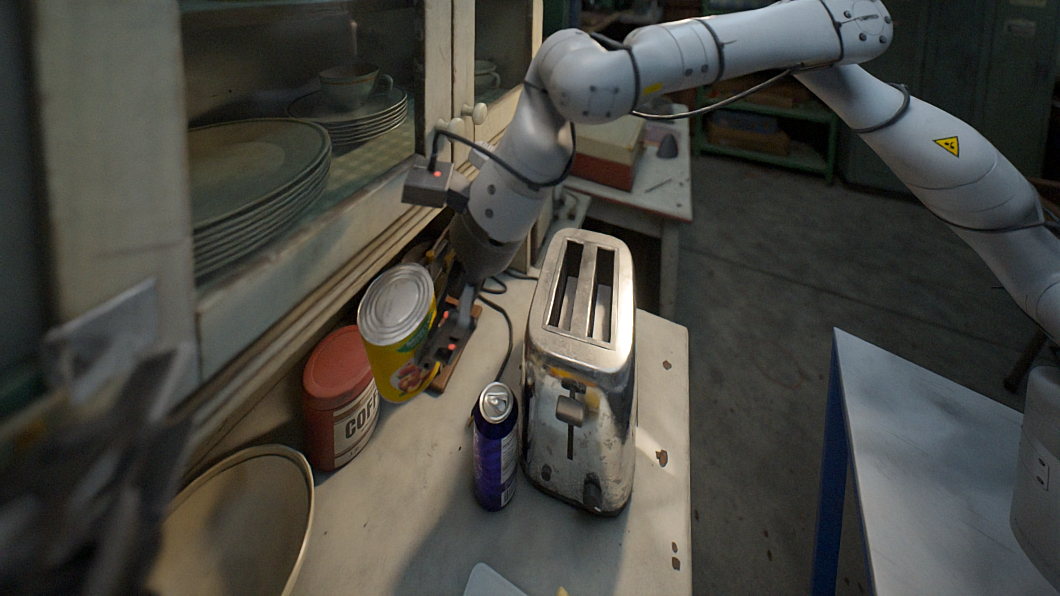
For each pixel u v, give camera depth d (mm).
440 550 413
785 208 2318
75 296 177
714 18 366
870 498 435
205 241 276
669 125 1809
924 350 1441
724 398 1263
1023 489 400
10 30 166
